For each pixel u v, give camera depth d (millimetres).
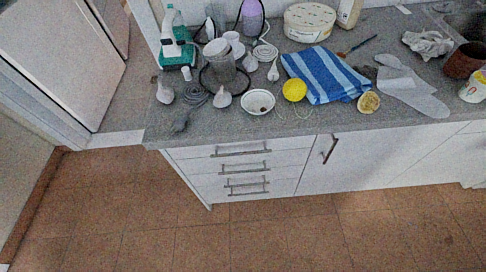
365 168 958
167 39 657
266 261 1186
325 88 637
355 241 1213
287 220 1301
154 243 1277
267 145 730
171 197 1432
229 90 695
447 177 1137
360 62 730
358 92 628
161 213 1375
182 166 818
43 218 1408
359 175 1025
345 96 631
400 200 1323
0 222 1246
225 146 717
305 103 641
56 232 1351
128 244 1283
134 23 2821
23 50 1246
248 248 1228
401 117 589
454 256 1142
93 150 1694
